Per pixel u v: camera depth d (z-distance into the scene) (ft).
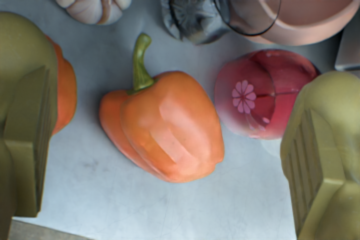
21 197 0.385
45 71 0.415
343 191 0.415
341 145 0.445
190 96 1.261
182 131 1.269
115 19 1.314
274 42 1.550
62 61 1.112
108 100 1.303
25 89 0.390
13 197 0.376
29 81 0.397
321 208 0.433
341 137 0.452
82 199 1.378
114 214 1.436
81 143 1.359
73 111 1.143
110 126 1.306
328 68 1.846
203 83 1.553
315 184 0.421
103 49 1.364
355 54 1.712
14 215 0.396
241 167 1.672
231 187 1.658
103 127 1.337
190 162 1.305
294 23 1.661
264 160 1.724
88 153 1.373
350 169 0.432
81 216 1.381
